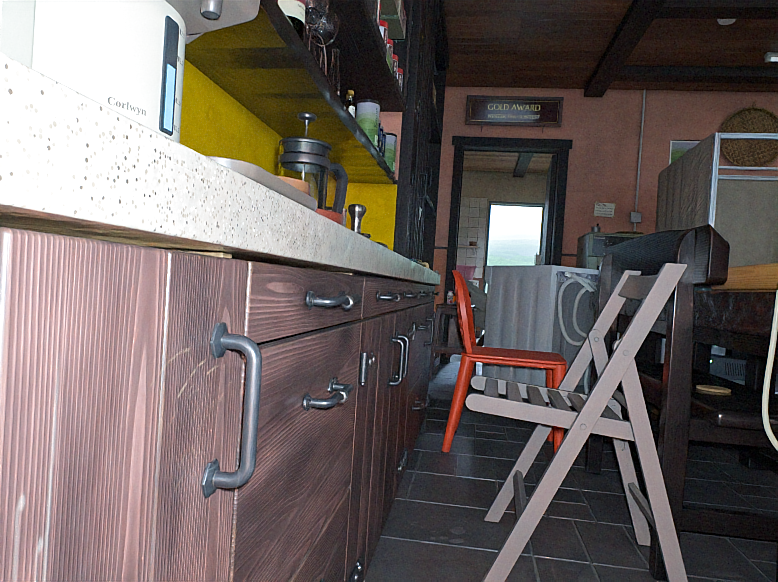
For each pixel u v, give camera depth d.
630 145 5.196
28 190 0.207
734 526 1.442
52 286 0.250
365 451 1.096
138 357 0.320
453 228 5.406
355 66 2.258
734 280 1.580
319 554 0.779
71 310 0.263
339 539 0.907
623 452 1.671
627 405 1.327
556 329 3.501
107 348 0.292
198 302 0.386
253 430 0.413
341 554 0.931
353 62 2.218
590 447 2.321
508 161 7.990
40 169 0.212
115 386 0.300
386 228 2.818
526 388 1.676
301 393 0.641
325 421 0.762
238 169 0.411
